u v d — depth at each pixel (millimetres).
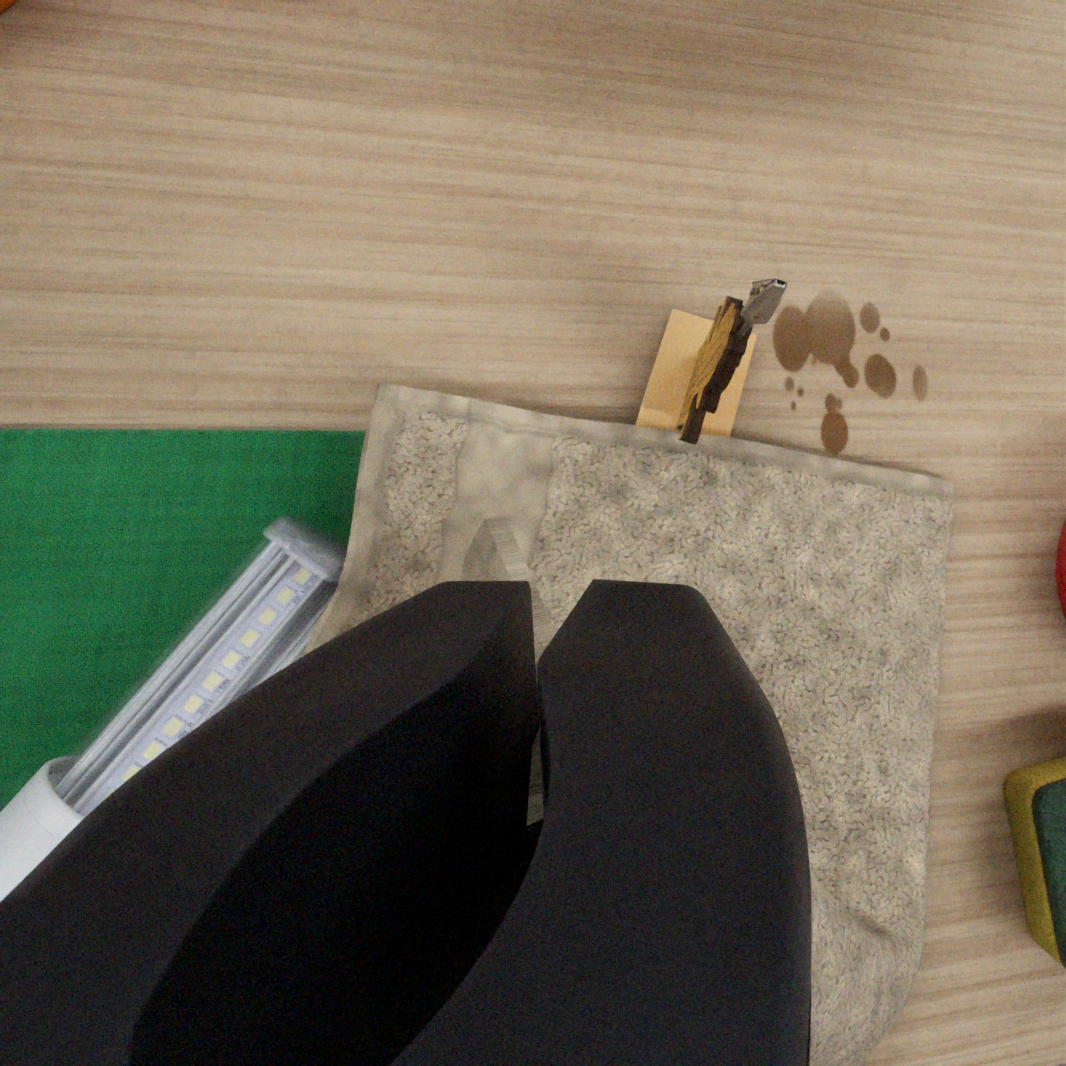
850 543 361
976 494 393
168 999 67
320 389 328
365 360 335
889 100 432
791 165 408
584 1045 63
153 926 69
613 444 340
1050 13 476
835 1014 256
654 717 96
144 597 294
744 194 397
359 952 94
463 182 363
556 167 375
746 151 403
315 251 340
